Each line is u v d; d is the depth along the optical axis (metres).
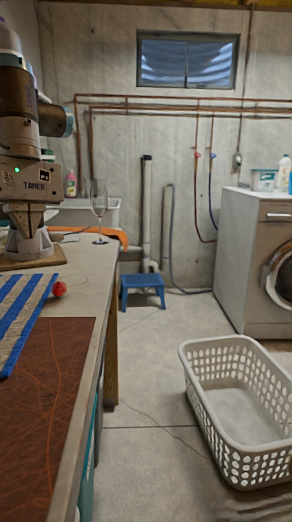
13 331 0.444
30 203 0.443
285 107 2.351
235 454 1.186
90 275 0.693
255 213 1.721
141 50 2.223
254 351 1.472
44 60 2.174
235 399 1.462
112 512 0.986
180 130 2.362
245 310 1.870
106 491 1.048
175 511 0.993
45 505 0.228
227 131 2.382
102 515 0.977
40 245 0.766
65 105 2.268
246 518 0.978
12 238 0.753
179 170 2.453
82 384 0.354
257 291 1.831
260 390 1.404
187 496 1.038
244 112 2.289
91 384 0.358
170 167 2.442
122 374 1.625
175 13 2.129
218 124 2.363
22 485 0.242
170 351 1.831
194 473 1.115
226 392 1.506
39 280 0.647
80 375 0.367
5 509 0.225
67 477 0.250
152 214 2.549
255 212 1.721
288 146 2.439
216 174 2.477
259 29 2.185
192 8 2.125
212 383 1.536
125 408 1.401
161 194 2.503
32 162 0.444
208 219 2.586
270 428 1.304
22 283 0.630
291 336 1.941
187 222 2.585
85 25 2.123
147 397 1.470
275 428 1.288
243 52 2.223
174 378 1.603
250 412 1.388
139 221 2.561
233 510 0.999
